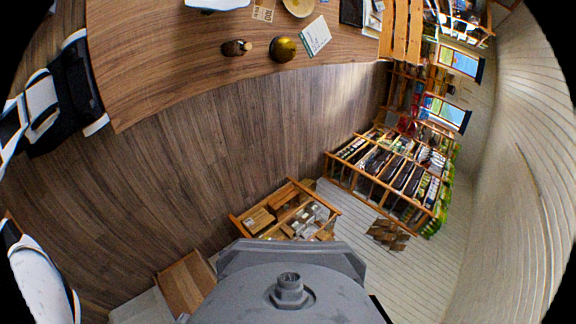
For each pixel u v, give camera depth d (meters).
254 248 0.125
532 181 0.449
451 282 1.379
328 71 1.823
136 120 0.275
